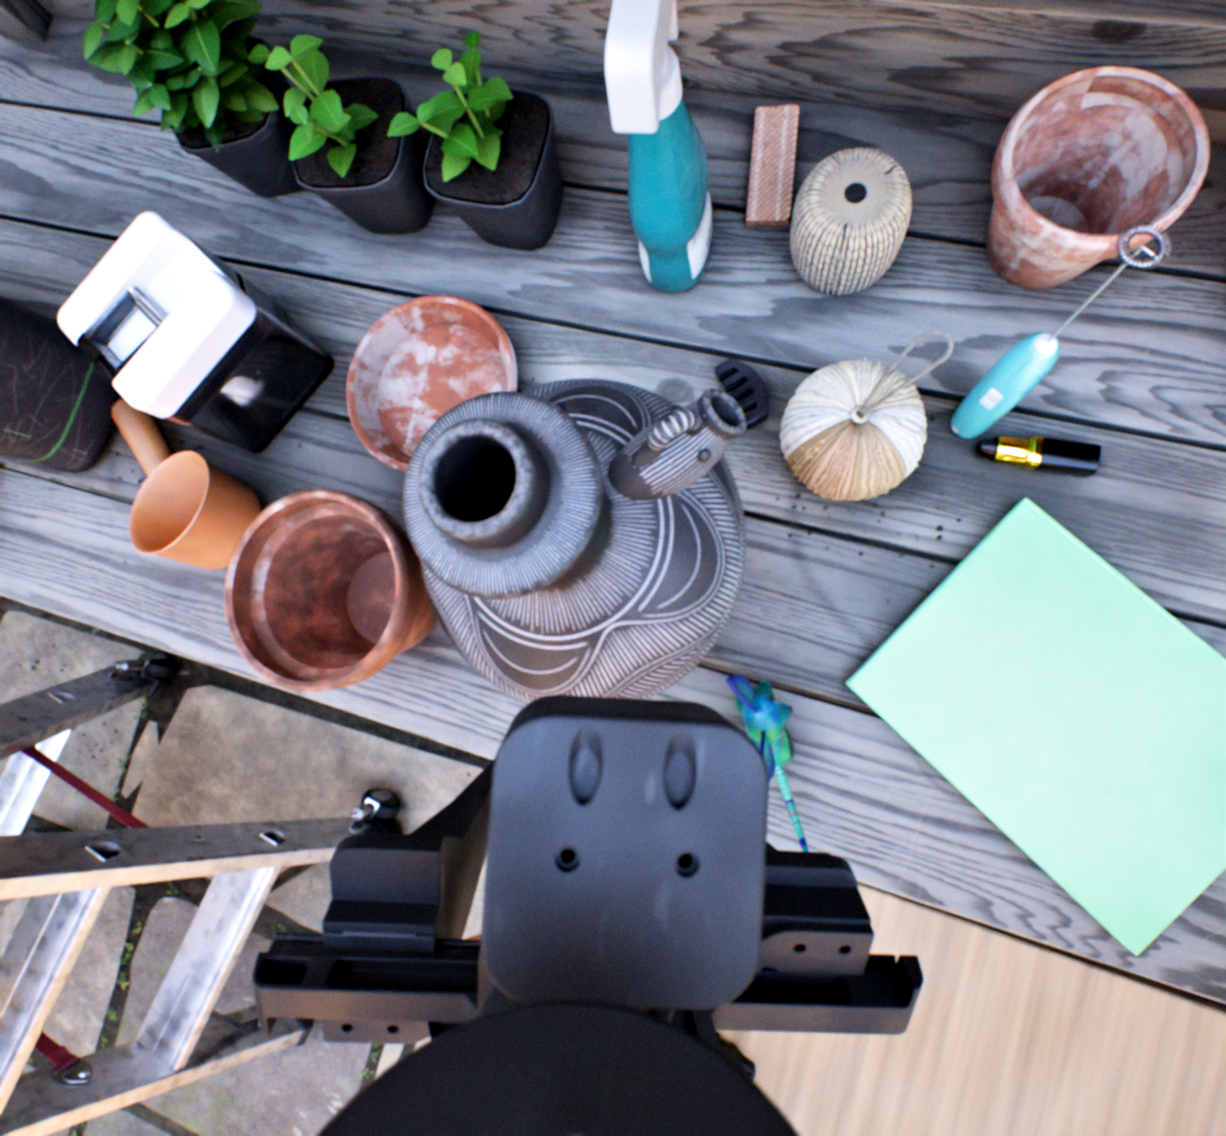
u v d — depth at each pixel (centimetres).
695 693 50.0
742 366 50.6
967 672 45.9
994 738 45.2
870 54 47.8
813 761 48.1
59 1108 100.3
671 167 41.6
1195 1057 45.9
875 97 51.2
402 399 56.1
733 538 37.5
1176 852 42.6
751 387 50.3
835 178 44.9
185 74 49.2
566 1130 7.7
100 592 60.2
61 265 64.9
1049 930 44.4
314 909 142.8
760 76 52.2
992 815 44.7
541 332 55.3
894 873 46.4
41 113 67.4
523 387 55.1
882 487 44.2
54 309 64.5
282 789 147.0
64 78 67.3
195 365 47.9
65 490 62.1
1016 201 40.8
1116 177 44.8
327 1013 17.6
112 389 59.5
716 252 53.3
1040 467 46.0
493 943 11.4
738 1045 51.1
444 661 53.8
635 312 54.0
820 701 48.5
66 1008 150.7
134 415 58.0
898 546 48.8
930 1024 49.0
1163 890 42.5
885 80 49.5
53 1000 93.2
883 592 48.4
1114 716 44.1
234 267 61.3
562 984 11.5
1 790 125.3
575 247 55.5
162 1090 112.2
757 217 52.0
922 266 50.4
